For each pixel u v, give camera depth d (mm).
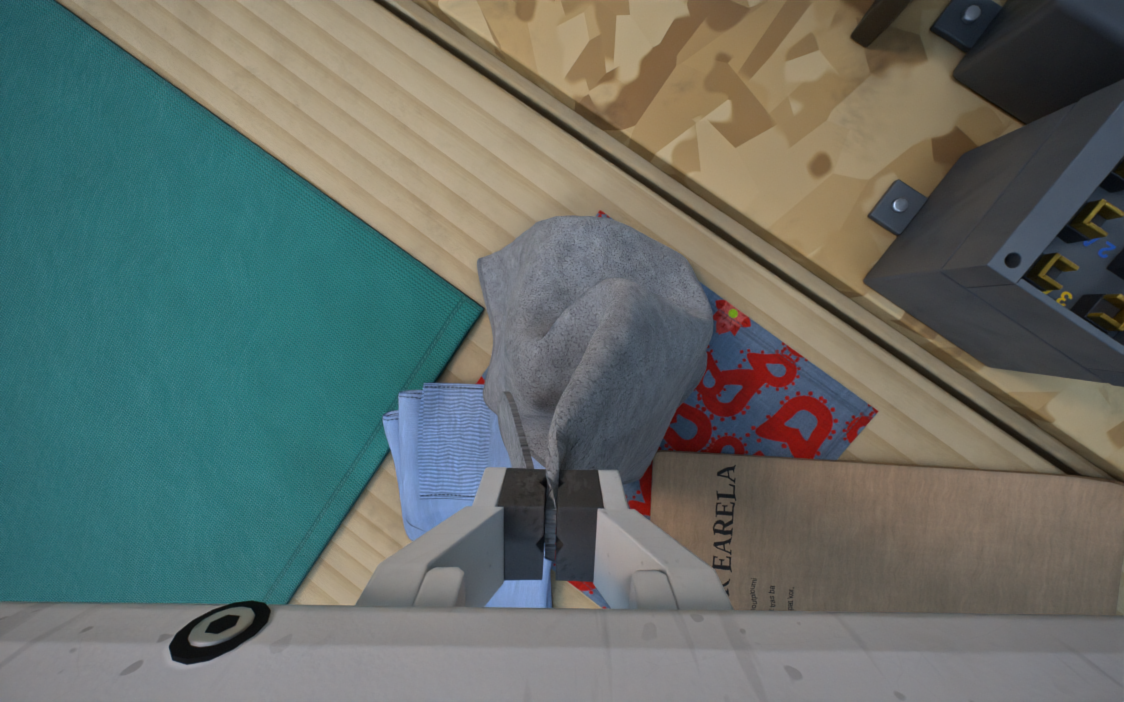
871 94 223
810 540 256
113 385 301
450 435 266
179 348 293
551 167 261
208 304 288
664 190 257
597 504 81
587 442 112
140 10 283
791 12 224
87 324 300
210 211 283
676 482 262
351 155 275
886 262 218
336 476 286
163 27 283
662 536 72
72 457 309
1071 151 151
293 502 292
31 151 295
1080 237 162
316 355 282
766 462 255
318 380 283
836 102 225
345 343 279
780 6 225
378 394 279
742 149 232
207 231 285
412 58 266
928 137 222
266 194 278
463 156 267
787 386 254
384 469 288
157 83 282
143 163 286
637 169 257
